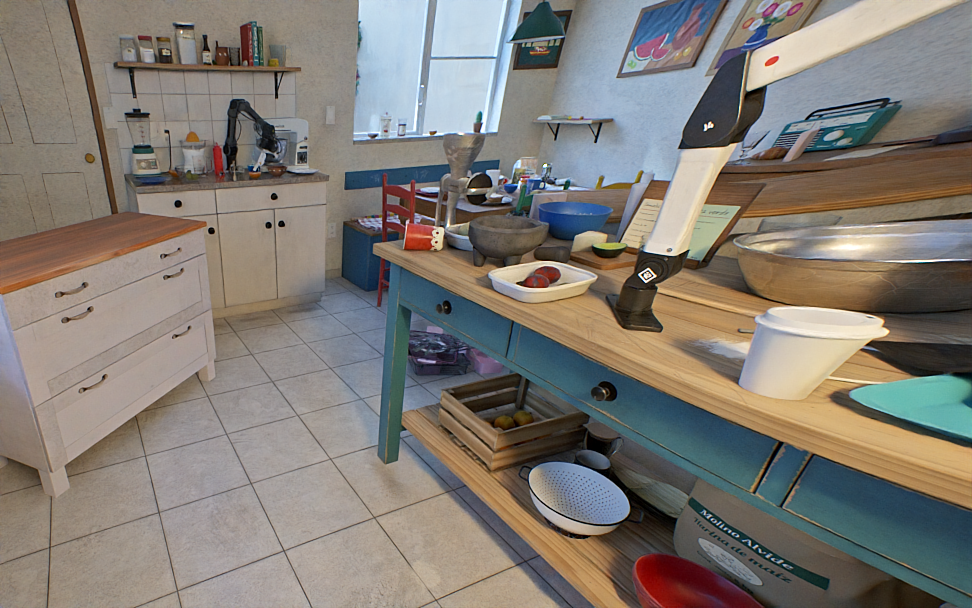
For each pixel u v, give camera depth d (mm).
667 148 3684
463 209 2983
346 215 4035
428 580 1595
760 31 3298
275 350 3009
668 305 1228
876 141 3046
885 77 3033
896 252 1298
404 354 1869
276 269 3405
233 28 3192
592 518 1537
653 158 3764
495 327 1352
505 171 4513
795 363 838
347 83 3618
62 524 1810
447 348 2801
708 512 1339
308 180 3206
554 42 4174
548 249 1520
